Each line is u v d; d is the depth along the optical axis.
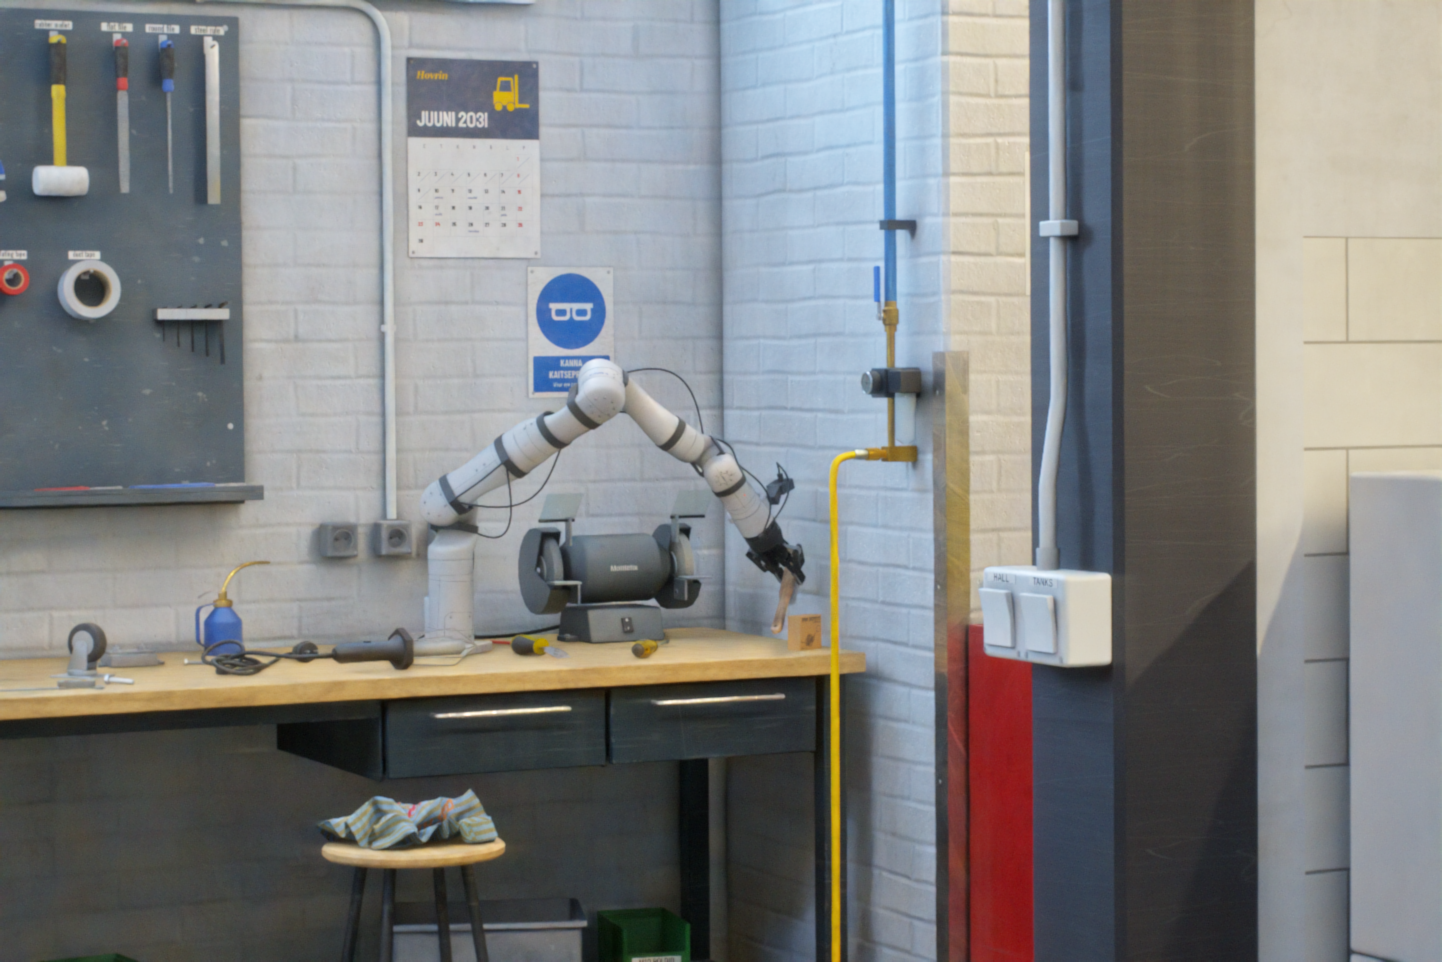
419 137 7.058
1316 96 3.139
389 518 7.033
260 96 6.907
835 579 6.517
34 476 6.703
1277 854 3.142
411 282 7.063
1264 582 3.128
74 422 6.736
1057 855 3.138
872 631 6.779
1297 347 3.137
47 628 6.741
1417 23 3.188
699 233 7.354
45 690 6.061
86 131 6.732
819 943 6.736
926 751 6.589
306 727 6.687
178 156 6.816
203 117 6.837
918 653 6.609
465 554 6.748
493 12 7.128
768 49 7.141
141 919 6.842
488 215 7.130
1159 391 3.049
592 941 7.285
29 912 6.740
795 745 6.669
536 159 7.175
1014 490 6.561
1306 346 3.142
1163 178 3.045
